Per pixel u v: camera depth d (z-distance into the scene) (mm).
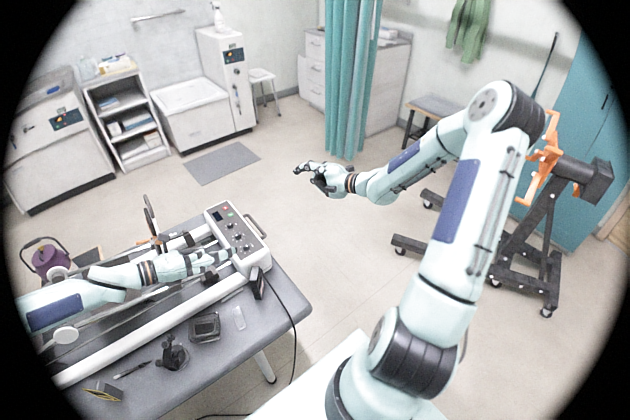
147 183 2320
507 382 1220
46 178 1938
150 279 593
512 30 1779
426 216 2044
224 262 1015
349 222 1998
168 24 2331
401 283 1642
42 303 408
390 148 2712
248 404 1183
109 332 807
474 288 368
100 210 2079
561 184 1181
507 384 1213
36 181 1890
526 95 374
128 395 680
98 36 2021
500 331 1412
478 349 1349
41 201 1990
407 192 2238
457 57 2208
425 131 2769
